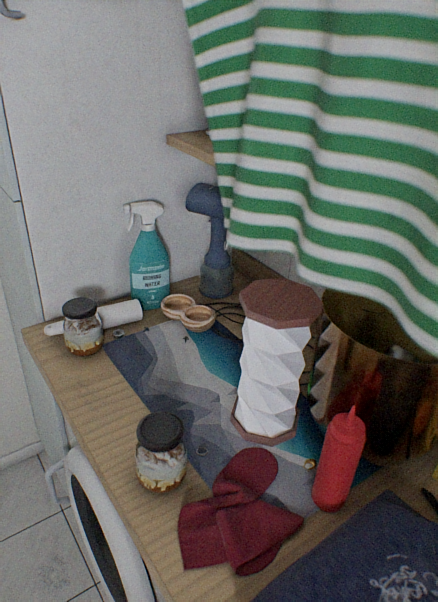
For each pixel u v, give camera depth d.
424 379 0.634
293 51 0.368
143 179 1.089
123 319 1.093
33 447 1.848
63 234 1.042
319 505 0.726
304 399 0.929
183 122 1.077
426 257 0.319
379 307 0.864
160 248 1.101
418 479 0.782
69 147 0.959
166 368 0.993
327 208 0.370
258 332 0.733
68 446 1.370
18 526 1.623
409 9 0.290
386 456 0.730
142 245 1.083
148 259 1.097
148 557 0.661
